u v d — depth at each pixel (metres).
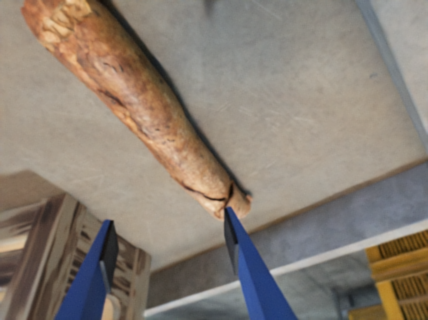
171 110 0.271
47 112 0.306
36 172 0.380
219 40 0.252
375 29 0.201
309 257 0.436
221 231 0.518
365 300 3.532
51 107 0.301
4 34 0.243
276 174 0.398
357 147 0.361
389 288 0.887
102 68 0.223
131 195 0.426
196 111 0.311
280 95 0.298
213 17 0.237
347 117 0.323
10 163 0.365
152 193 0.423
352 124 0.331
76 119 0.314
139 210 0.457
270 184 0.415
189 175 0.320
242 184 0.413
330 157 0.374
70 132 0.328
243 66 0.272
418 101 0.217
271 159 0.374
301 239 0.457
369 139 0.351
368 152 0.369
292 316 0.110
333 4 0.232
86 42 0.210
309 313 3.933
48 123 0.318
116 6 0.229
